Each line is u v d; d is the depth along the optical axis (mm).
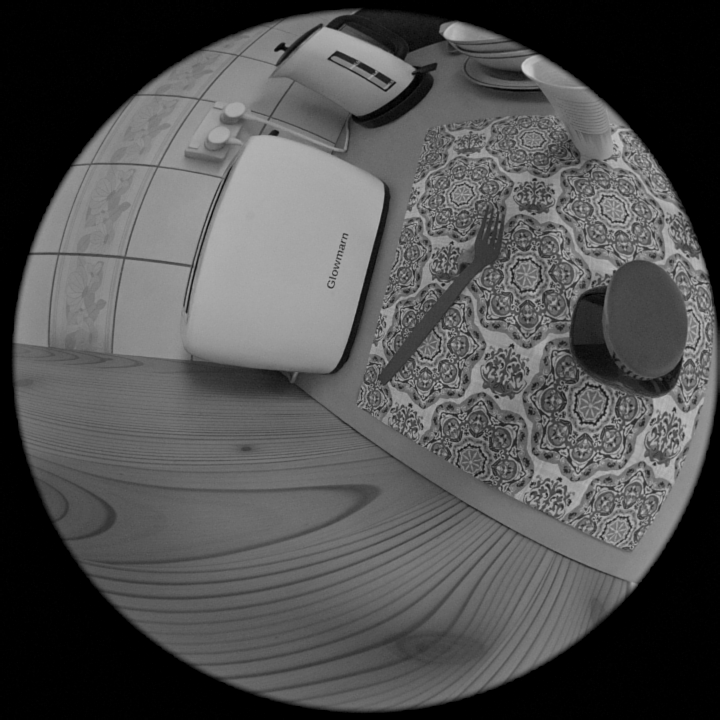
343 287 295
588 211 140
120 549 66
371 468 252
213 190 332
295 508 170
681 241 69
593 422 143
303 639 68
